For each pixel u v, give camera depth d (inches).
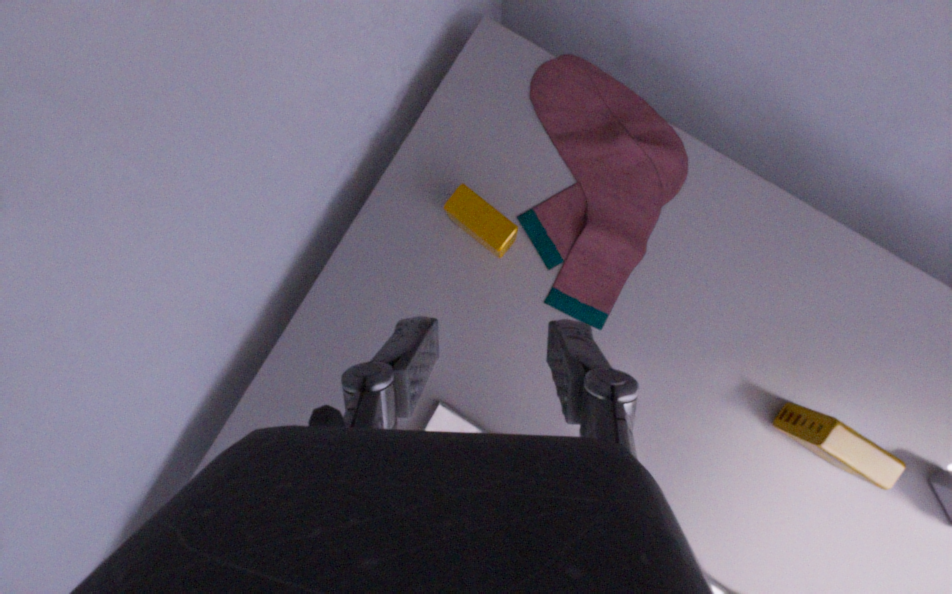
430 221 16.07
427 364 4.34
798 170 18.63
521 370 15.70
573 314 15.54
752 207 15.31
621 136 14.93
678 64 17.28
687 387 15.30
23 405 10.16
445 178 16.07
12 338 8.94
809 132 16.38
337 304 16.22
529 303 15.75
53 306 9.34
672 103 19.65
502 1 20.40
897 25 11.37
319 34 11.49
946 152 13.77
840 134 15.61
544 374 15.64
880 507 14.77
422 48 16.62
